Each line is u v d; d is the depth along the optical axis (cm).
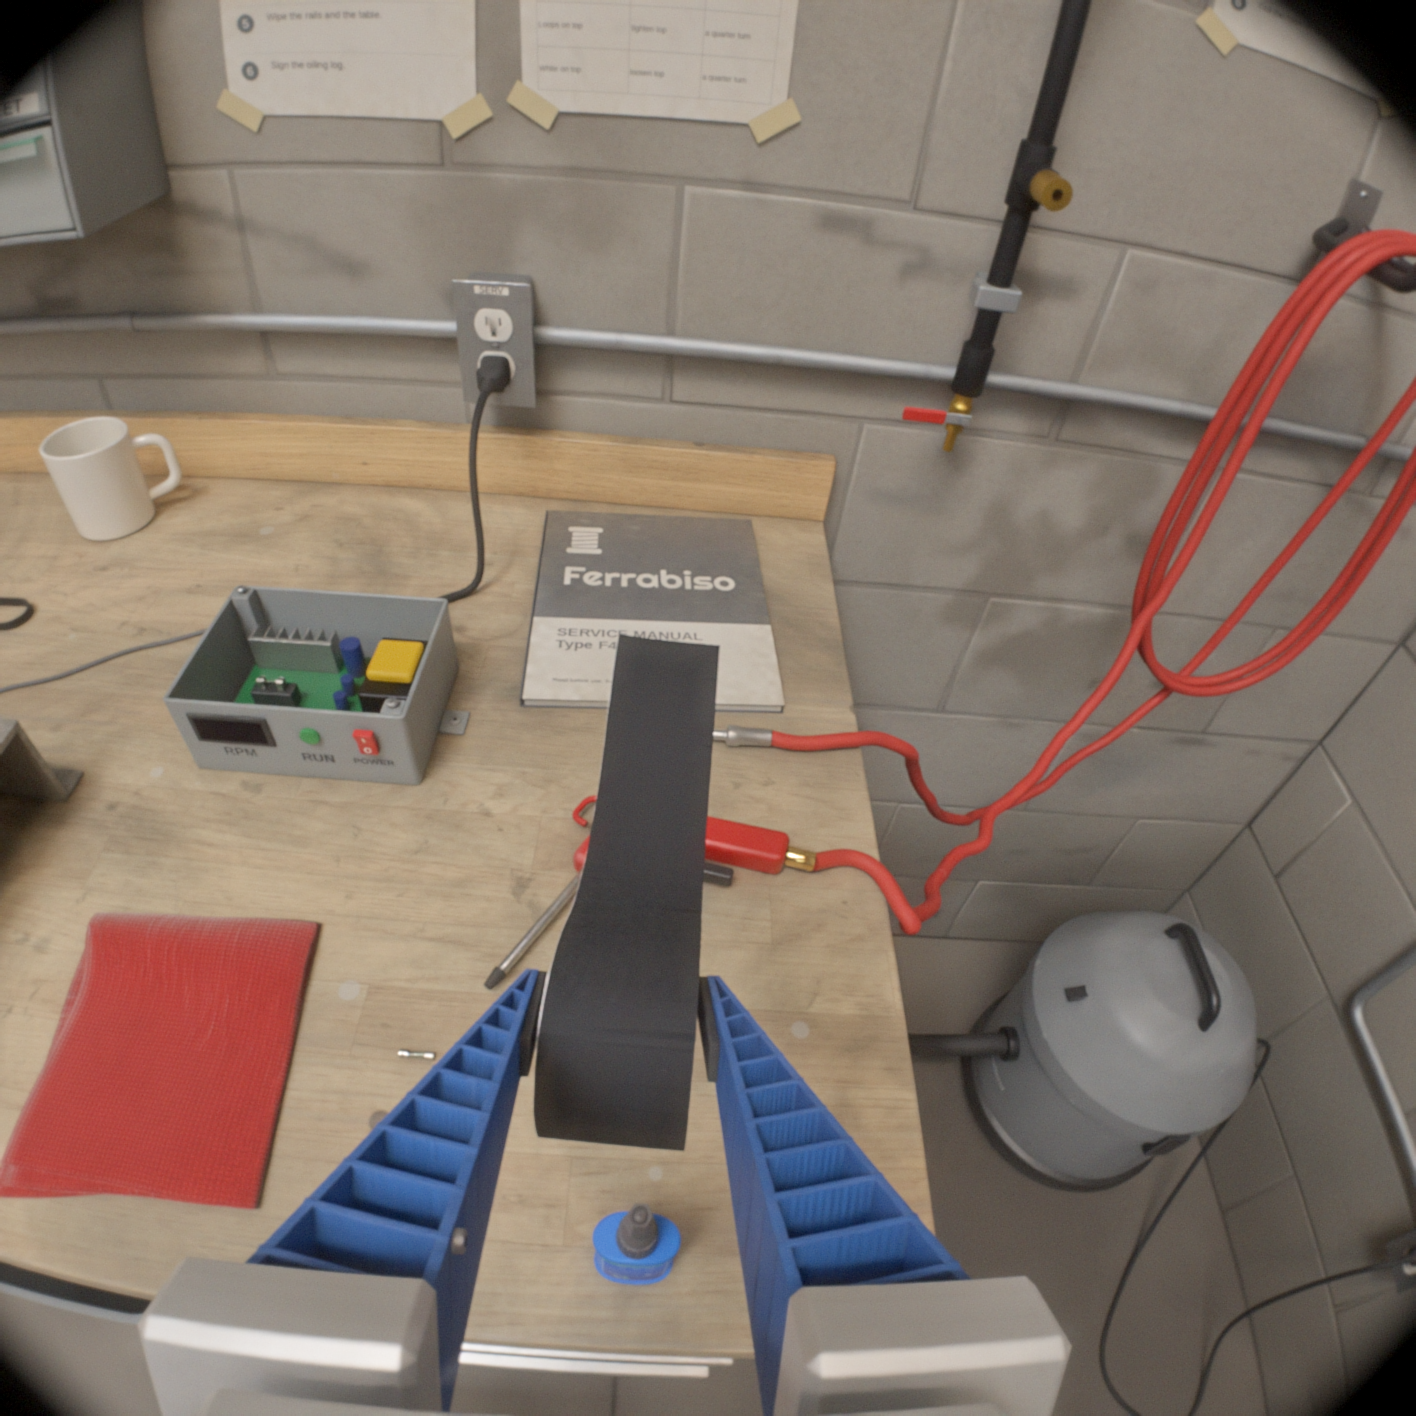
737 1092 13.5
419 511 82.8
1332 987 107.8
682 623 72.3
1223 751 117.1
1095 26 55.8
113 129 55.5
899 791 125.1
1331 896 110.1
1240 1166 121.3
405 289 73.1
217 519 79.4
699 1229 40.3
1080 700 110.1
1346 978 105.4
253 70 58.7
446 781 59.0
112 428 74.6
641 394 80.6
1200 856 136.8
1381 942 100.0
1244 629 100.1
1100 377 77.6
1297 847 118.0
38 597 69.2
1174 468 84.4
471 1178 10.7
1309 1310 99.8
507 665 68.0
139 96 57.5
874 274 71.6
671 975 17.2
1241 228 66.1
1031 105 60.7
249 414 80.9
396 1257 9.3
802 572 81.0
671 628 71.7
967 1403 7.4
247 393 80.4
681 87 60.8
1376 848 102.7
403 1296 7.7
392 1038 45.7
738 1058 15.6
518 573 76.9
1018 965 154.6
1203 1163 129.5
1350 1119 100.7
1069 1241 120.3
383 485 85.6
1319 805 114.1
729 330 75.7
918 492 87.8
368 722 53.6
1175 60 56.8
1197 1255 118.9
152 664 64.6
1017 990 123.9
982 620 100.5
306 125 62.4
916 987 149.8
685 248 70.3
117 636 66.5
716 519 84.6
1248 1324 111.2
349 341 76.6
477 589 74.7
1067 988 107.6
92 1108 40.1
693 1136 43.6
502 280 70.2
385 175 65.8
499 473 84.4
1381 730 103.4
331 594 61.7
